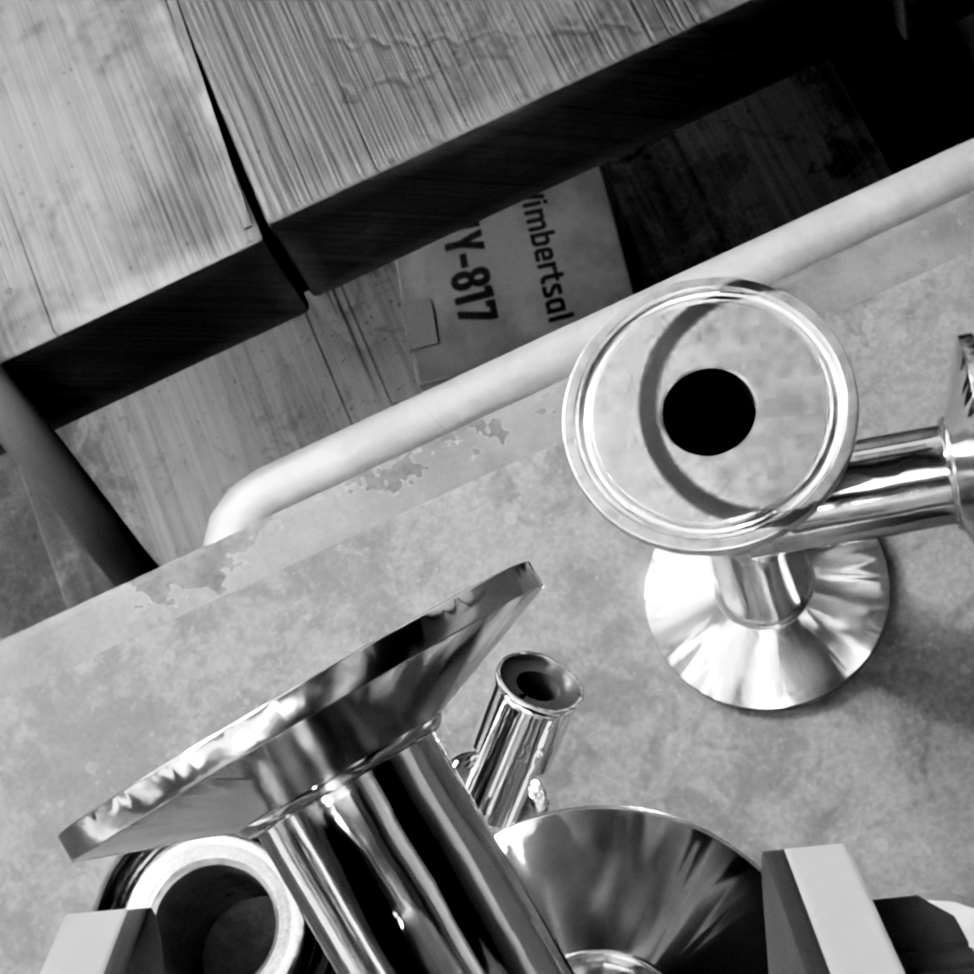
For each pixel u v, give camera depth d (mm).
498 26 625
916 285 526
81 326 620
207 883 489
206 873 483
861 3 633
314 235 630
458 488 531
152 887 477
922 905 190
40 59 651
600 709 507
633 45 615
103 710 530
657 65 622
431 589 524
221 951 505
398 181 623
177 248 622
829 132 1380
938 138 1586
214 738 203
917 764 489
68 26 653
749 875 269
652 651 509
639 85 627
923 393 517
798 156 1378
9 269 630
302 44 635
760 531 406
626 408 419
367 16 634
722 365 418
